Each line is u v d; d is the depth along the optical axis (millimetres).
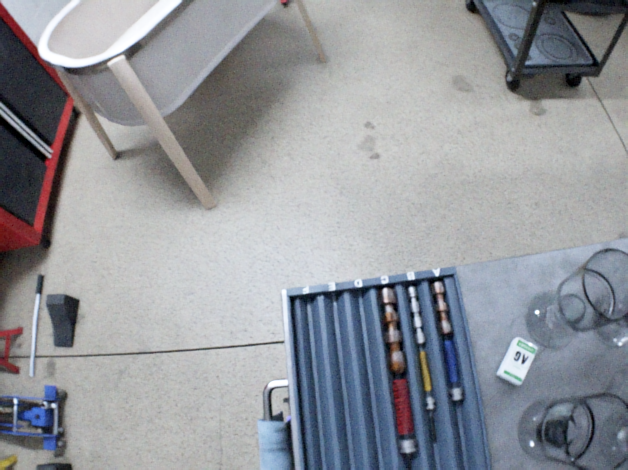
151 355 1368
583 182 1430
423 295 430
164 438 1244
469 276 446
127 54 986
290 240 1482
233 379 1304
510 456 363
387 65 1778
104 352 1391
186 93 1274
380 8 1960
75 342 1420
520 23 1598
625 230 1329
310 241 1471
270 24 2002
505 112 1602
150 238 1560
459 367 396
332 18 1963
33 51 1497
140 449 1234
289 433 510
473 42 1790
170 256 1517
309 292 439
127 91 1063
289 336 423
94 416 1295
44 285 1539
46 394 1278
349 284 437
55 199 1718
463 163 1525
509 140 1544
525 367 381
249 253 1481
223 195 1596
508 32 1578
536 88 1639
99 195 1685
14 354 1427
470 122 1599
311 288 441
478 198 1459
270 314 1380
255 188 1590
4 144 1331
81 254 1575
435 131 1599
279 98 1768
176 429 1253
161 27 1017
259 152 1659
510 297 430
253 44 1949
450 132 1590
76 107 1961
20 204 1413
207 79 1884
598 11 1146
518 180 1468
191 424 1256
